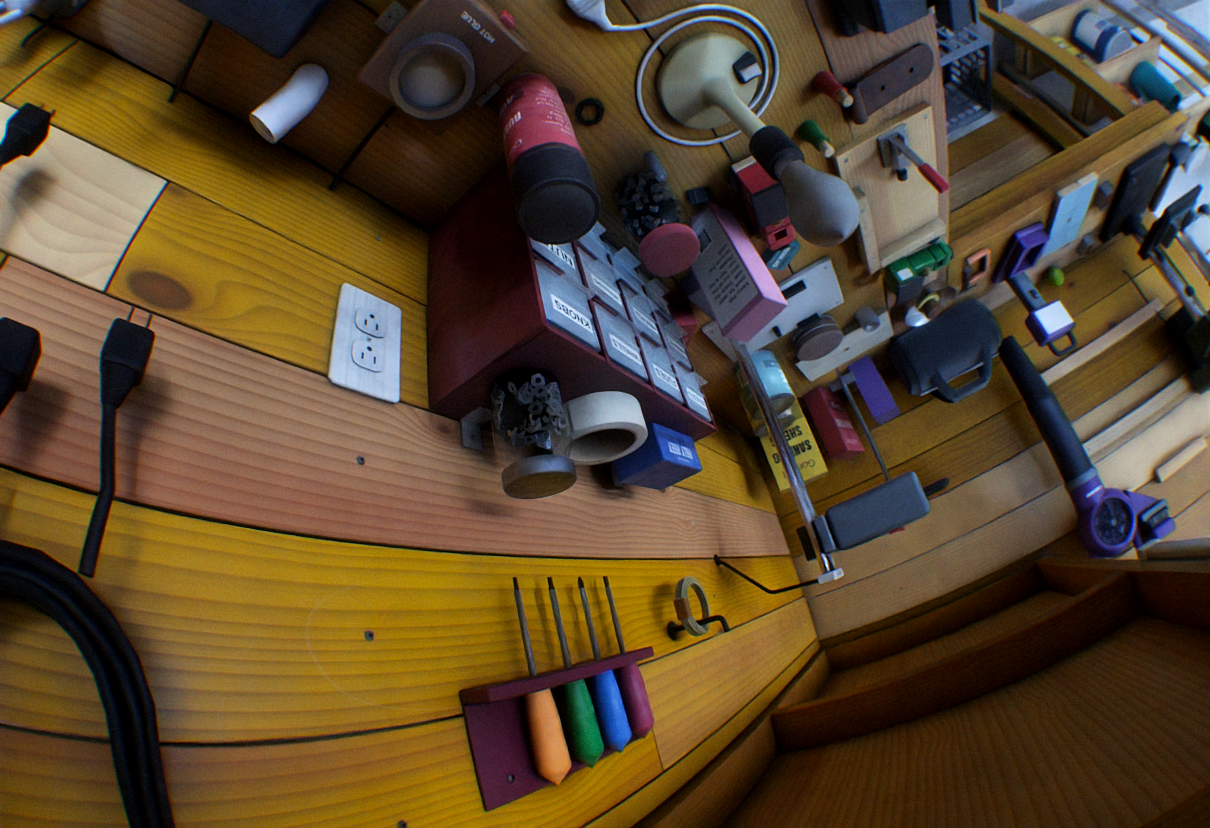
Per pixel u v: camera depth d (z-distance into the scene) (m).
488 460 0.458
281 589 0.237
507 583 0.401
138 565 0.167
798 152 0.342
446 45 0.299
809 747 0.602
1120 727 0.191
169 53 0.238
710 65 0.404
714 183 0.581
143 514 0.181
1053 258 0.902
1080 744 0.217
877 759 0.450
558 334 0.370
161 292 0.232
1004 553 0.937
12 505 0.110
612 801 0.350
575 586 0.475
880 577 1.135
